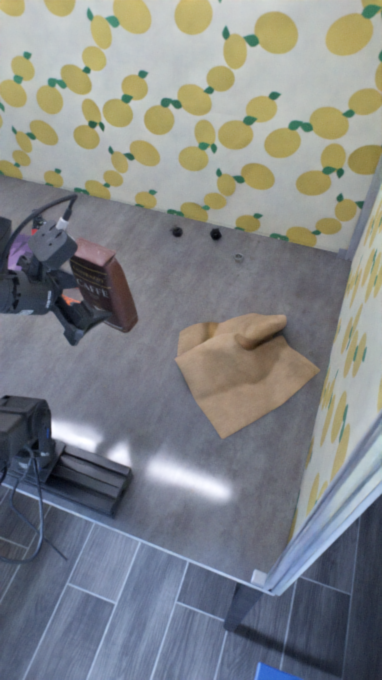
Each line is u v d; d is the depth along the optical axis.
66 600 1.404
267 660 1.310
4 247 0.525
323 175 0.997
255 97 0.922
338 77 0.841
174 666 1.301
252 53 0.862
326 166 0.979
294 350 0.949
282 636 1.345
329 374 0.847
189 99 0.975
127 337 0.973
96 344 0.962
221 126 0.995
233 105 0.951
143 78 0.976
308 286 1.066
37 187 1.314
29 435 0.668
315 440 0.752
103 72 0.998
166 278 1.084
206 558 0.704
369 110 0.865
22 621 1.370
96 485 0.734
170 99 0.990
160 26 0.884
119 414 0.859
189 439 0.827
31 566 1.463
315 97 0.882
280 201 1.085
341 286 1.066
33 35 0.991
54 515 1.561
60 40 0.977
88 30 0.940
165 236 1.179
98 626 1.361
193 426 0.844
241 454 0.809
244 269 1.102
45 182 1.316
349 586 1.426
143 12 0.876
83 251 0.608
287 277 1.085
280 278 1.083
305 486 0.701
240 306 1.028
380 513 1.564
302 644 1.333
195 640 1.339
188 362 0.874
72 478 0.742
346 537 1.516
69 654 1.319
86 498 0.722
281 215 1.114
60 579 1.440
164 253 1.138
